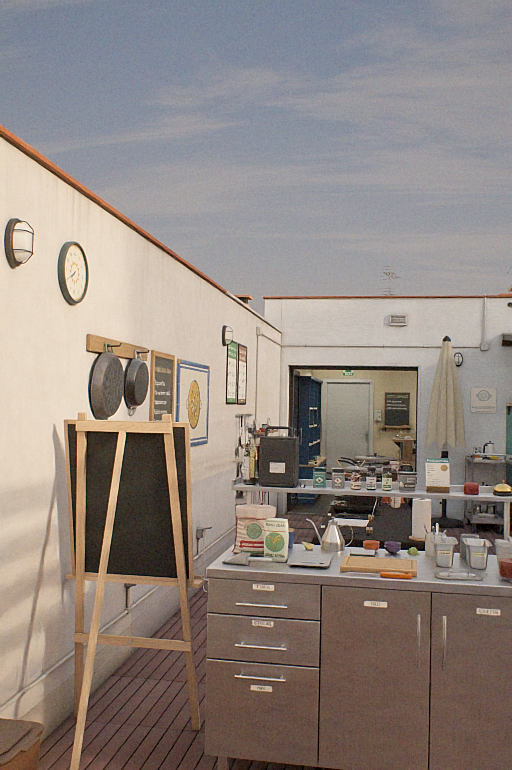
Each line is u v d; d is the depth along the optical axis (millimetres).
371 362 10511
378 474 7682
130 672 4283
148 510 3430
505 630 2771
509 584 2798
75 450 3446
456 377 9965
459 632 2800
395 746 2830
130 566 3493
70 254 3572
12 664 3125
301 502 11924
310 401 12633
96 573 3531
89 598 3929
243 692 2939
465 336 10292
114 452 3413
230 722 2945
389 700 2838
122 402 4367
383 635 2849
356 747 2856
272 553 3106
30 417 3244
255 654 2934
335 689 2876
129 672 4283
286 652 2913
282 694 2911
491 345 10227
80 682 3617
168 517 3418
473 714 2783
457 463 10266
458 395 9935
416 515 4538
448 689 2801
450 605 2808
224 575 2955
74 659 3752
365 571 2928
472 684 2786
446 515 10273
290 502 10928
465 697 2790
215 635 2965
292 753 2898
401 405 14806
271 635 2925
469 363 10273
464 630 2797
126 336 4415
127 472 3418
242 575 2942
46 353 3385
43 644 3407
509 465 9817
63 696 3623
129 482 3424
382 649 2848
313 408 12621
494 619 2779
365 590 2865
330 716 2876
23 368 3174
